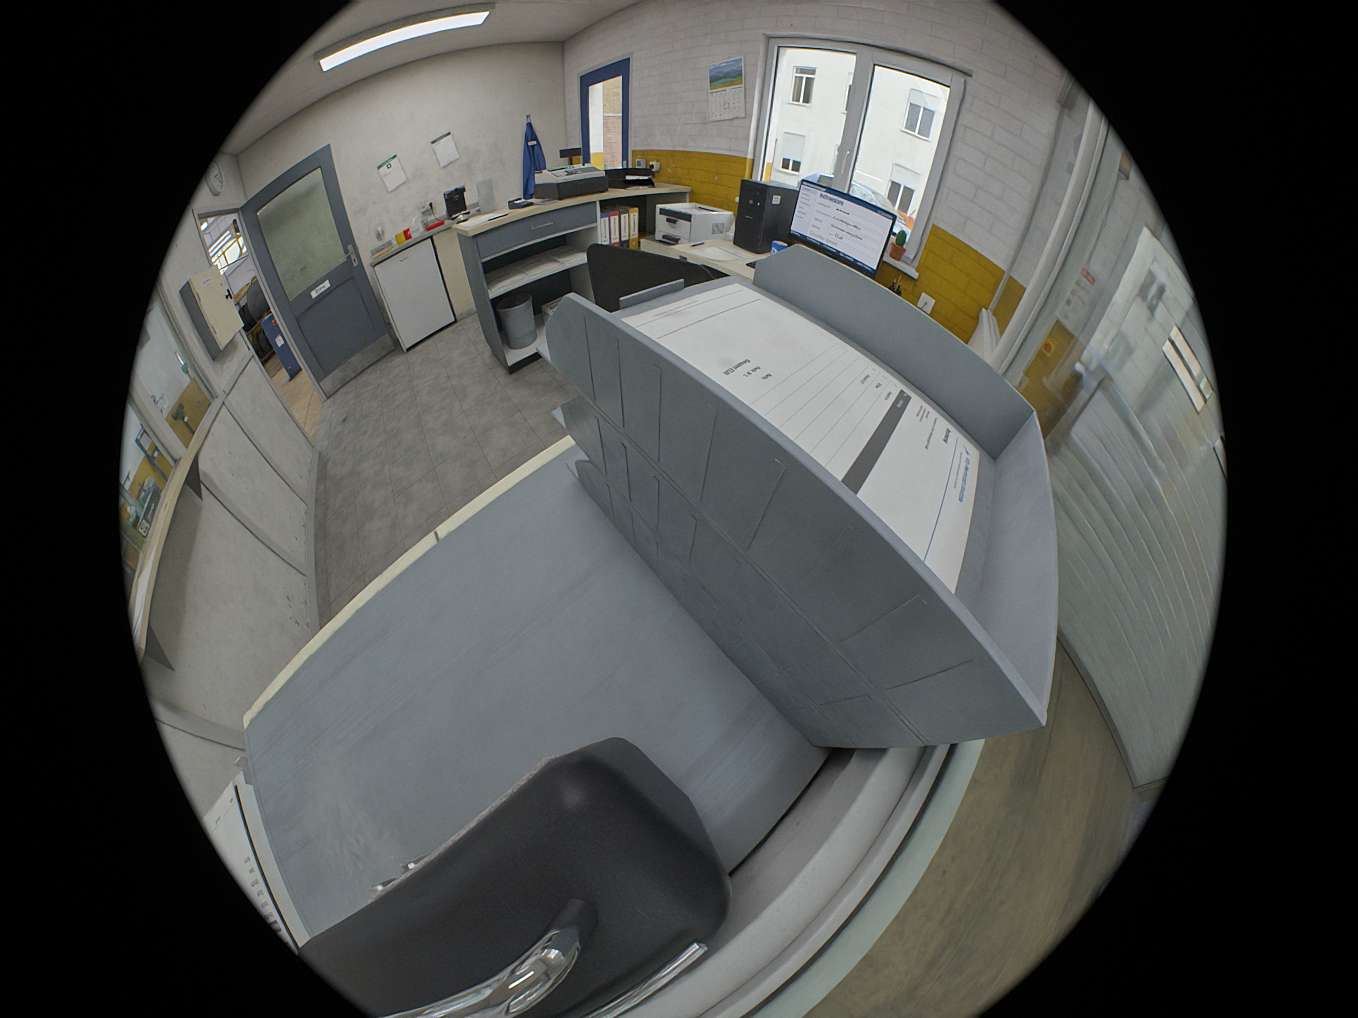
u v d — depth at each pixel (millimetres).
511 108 1603
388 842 116
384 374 2021
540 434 1636
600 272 789
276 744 113
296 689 158
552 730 202
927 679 82
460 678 212
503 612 248
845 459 176
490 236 1228
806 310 288
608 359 149
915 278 1124
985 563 139
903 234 1050
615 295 831
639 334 124
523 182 2264
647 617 257
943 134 588
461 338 2248
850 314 253
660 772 162
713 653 243
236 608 408
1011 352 390
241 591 463
